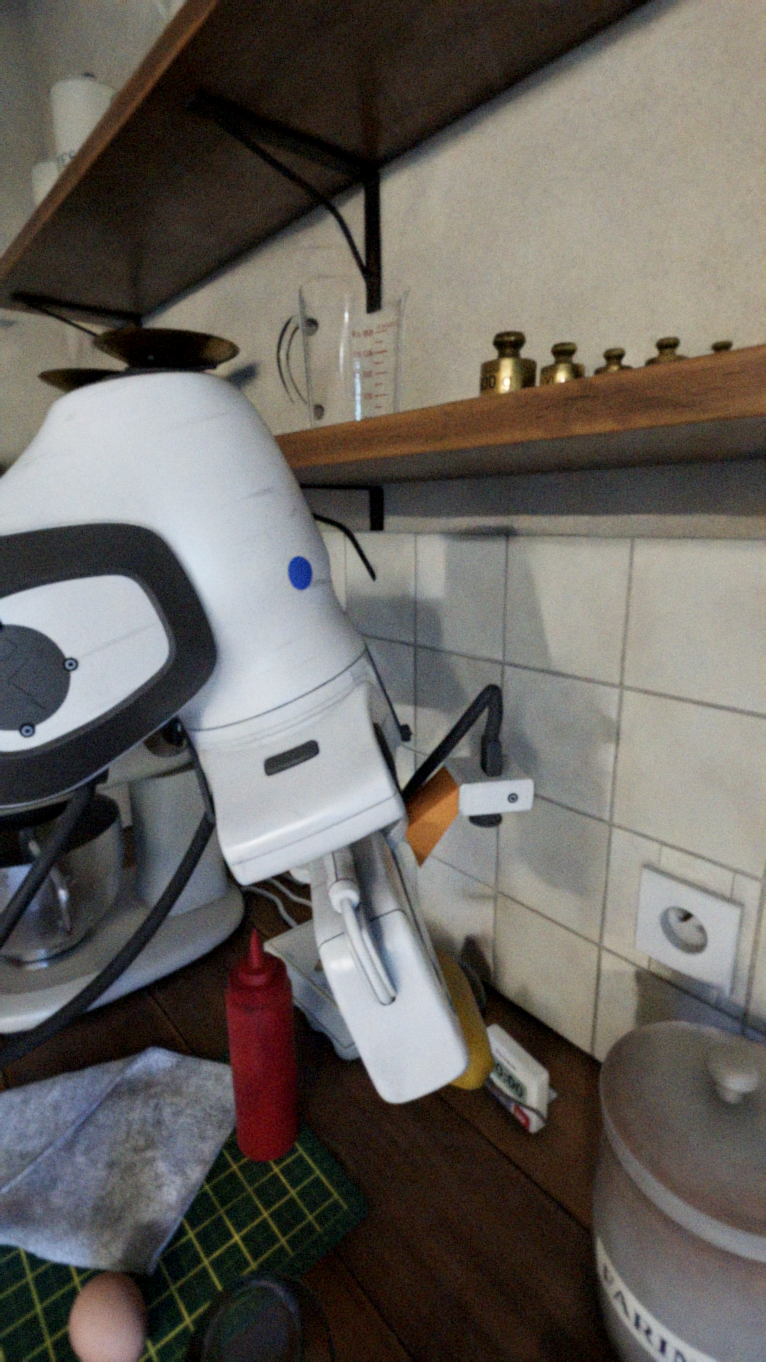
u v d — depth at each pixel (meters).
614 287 0.518
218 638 0.237
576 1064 0.648
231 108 0.573
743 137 0.435
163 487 0.223
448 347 0.656
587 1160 0.552
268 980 0.525
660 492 0.517
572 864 0.633
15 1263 0.480
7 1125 0.574
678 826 0.543
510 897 0.708
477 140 0.590
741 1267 0.343
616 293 0.518
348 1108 0.604
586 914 0.630
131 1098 0.606
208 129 0.608
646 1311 0.379
